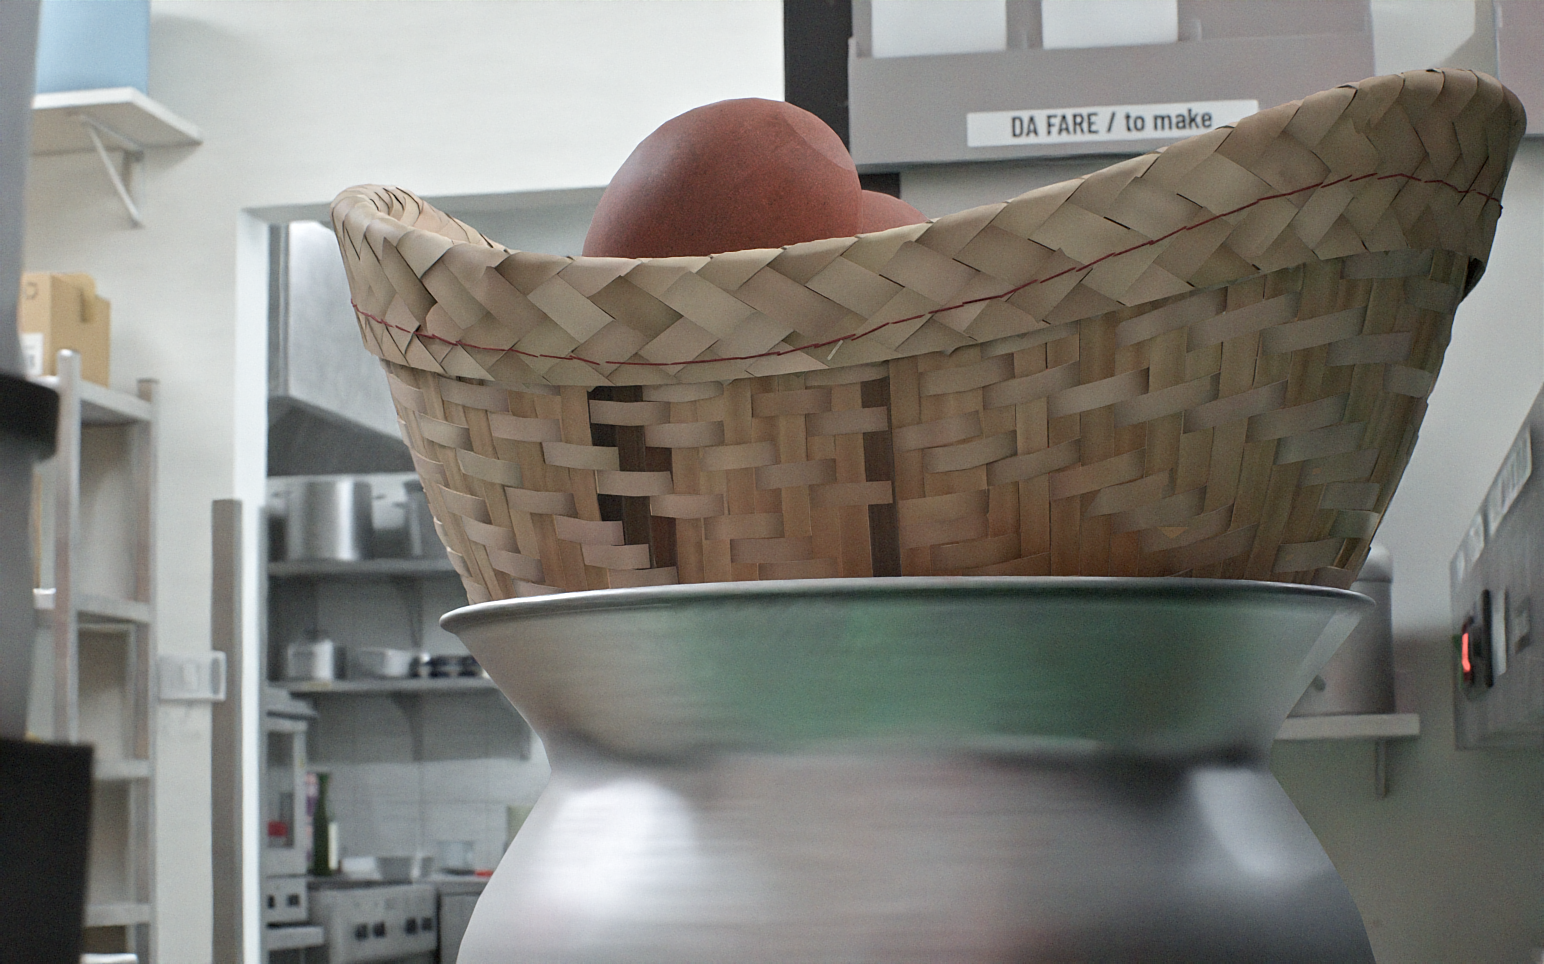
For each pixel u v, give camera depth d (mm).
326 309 6720
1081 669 634
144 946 4799
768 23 4819
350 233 720
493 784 8529
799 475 645
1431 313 675
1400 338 663
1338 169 636
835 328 642
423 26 4935
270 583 8649
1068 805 636
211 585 4897
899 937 614
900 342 637
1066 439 632
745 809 641
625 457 663
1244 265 629
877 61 1741
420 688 8270
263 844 4971
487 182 4882
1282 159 629
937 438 636
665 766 660
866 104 1739
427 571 8371
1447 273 677
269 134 4967
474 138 4895
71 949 227
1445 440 1679
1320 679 1579
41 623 4863
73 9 4752
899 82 1737
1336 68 1688
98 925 4871
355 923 7126
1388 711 1601
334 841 7949
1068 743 643
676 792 654
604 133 4852
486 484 687
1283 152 629
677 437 656
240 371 4954
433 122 4912
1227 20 1723
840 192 671
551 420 671
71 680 4529
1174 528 638
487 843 8515
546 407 672
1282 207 630
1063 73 1718
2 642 229
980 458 634
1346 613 682
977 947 612
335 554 8406
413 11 4941
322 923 7026
